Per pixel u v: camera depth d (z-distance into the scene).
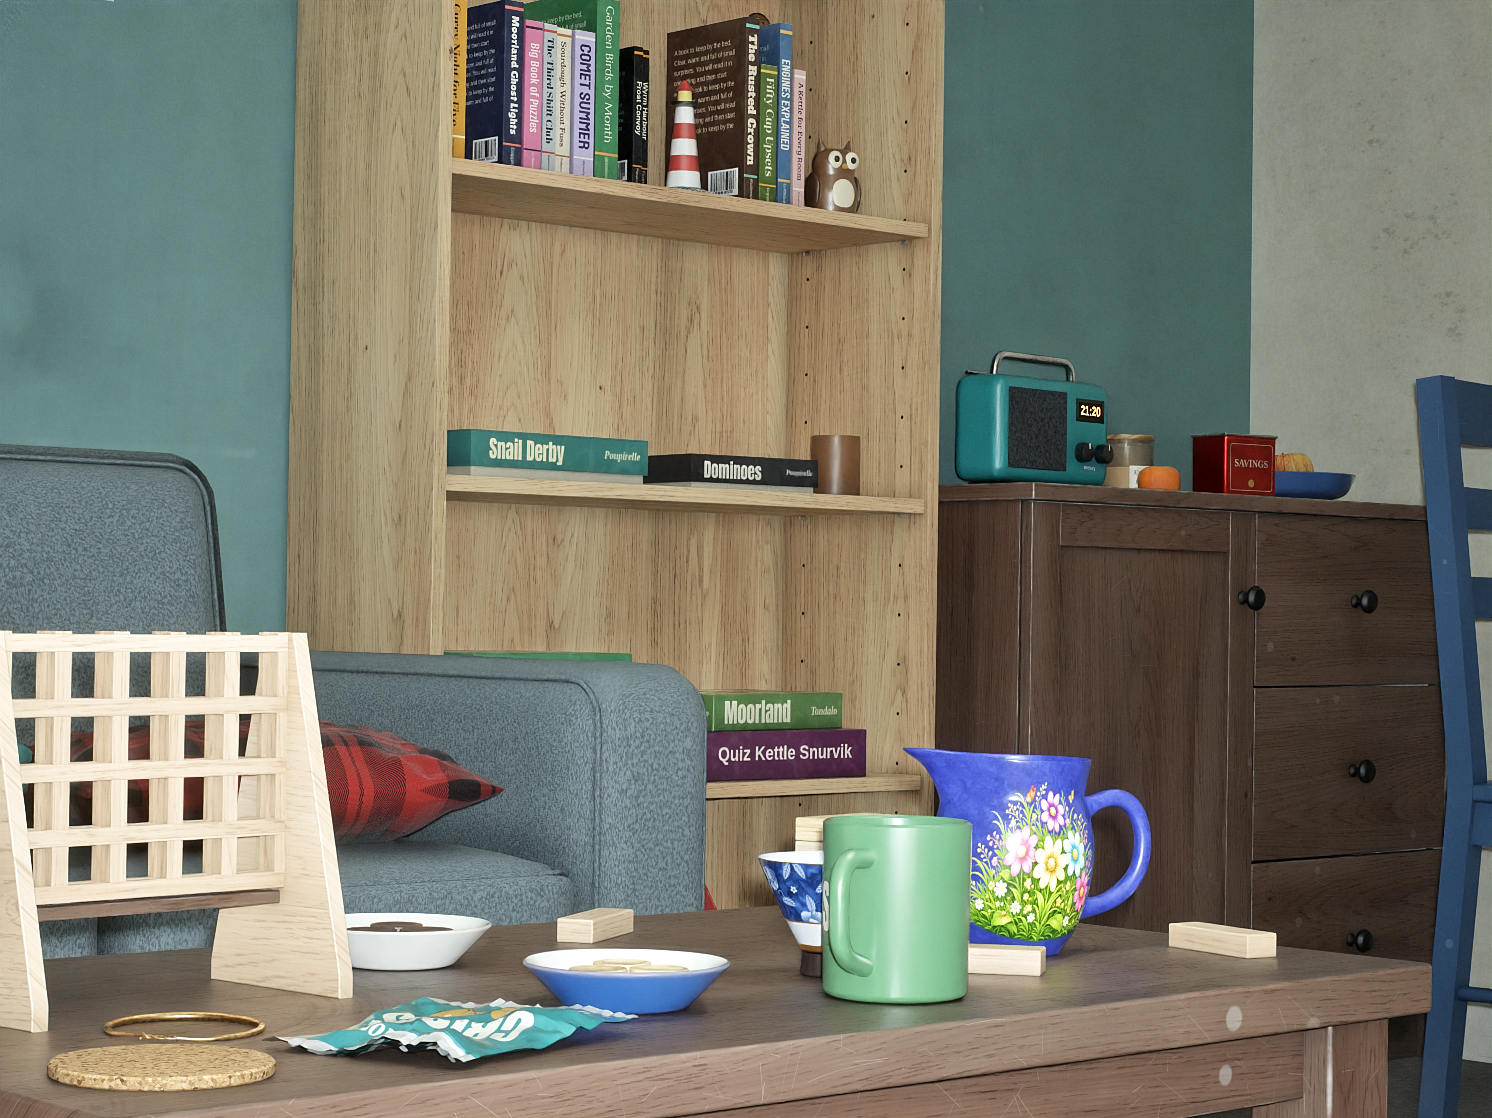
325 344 3.448
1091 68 4.479
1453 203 4.456
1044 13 4.408
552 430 3.744
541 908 2.639
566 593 3.758
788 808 3.993
